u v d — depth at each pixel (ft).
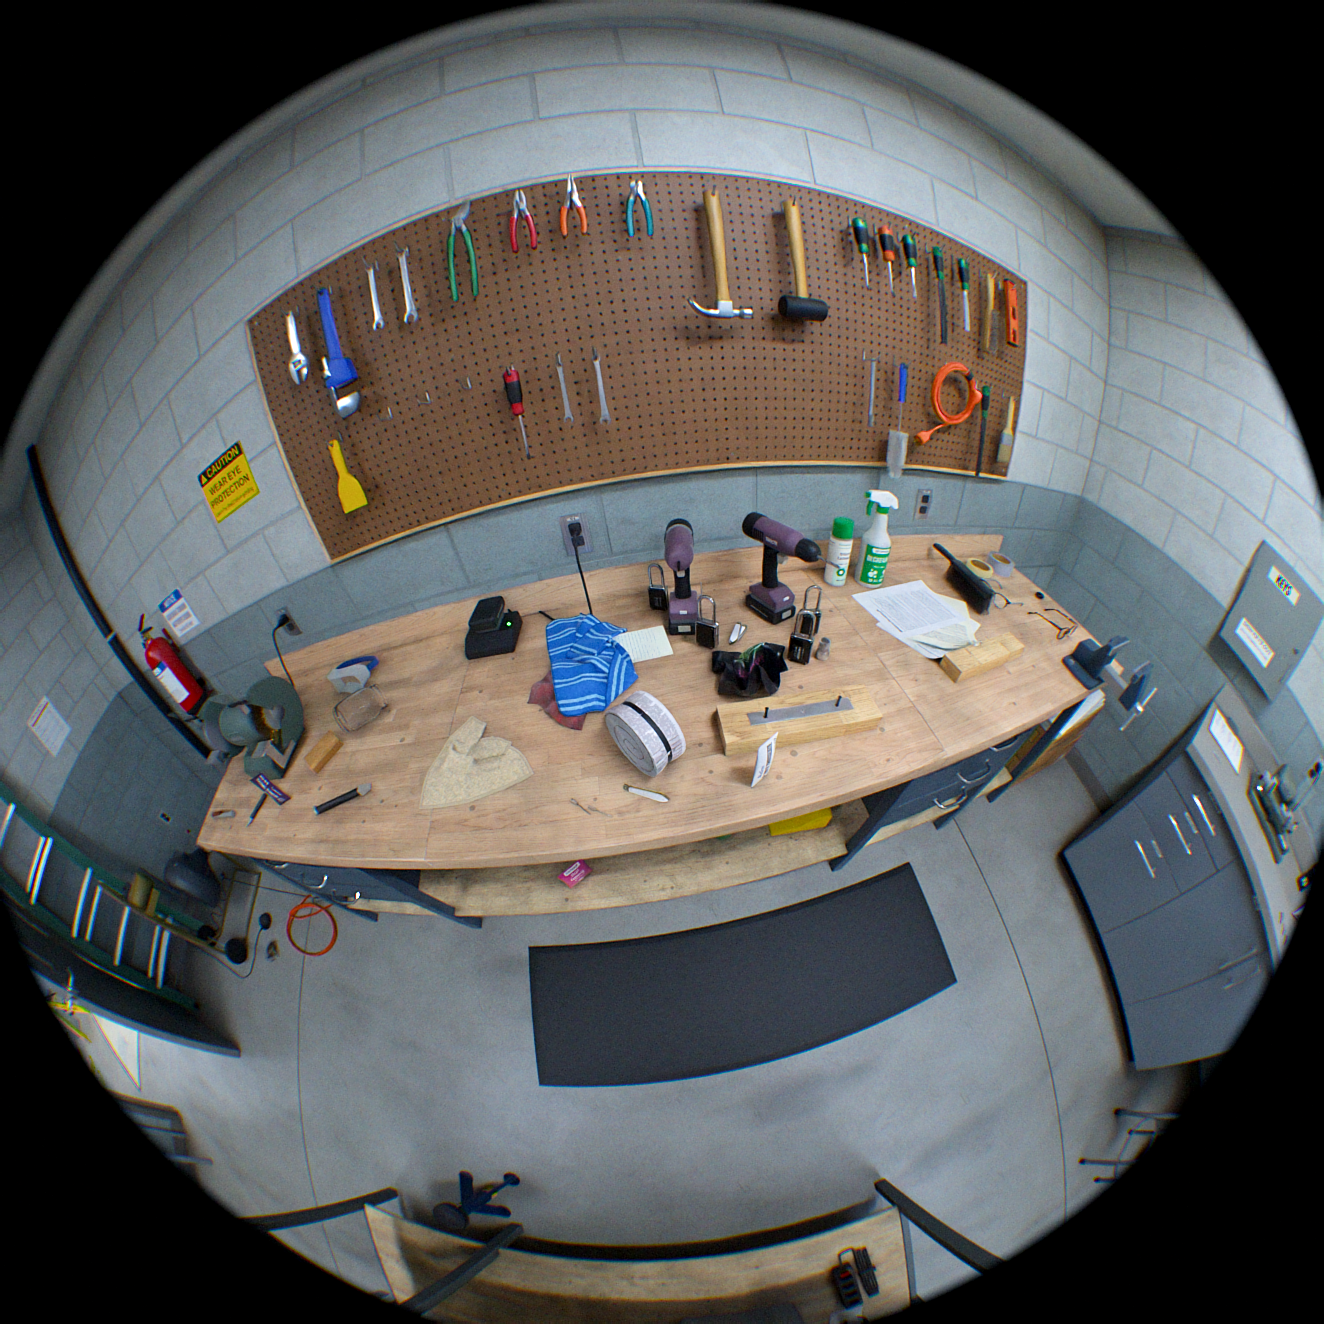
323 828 1.907
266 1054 1.692
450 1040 2.742
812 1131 1.754
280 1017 2.299
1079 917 2.387
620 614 3.268
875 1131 1.534
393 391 1.882
